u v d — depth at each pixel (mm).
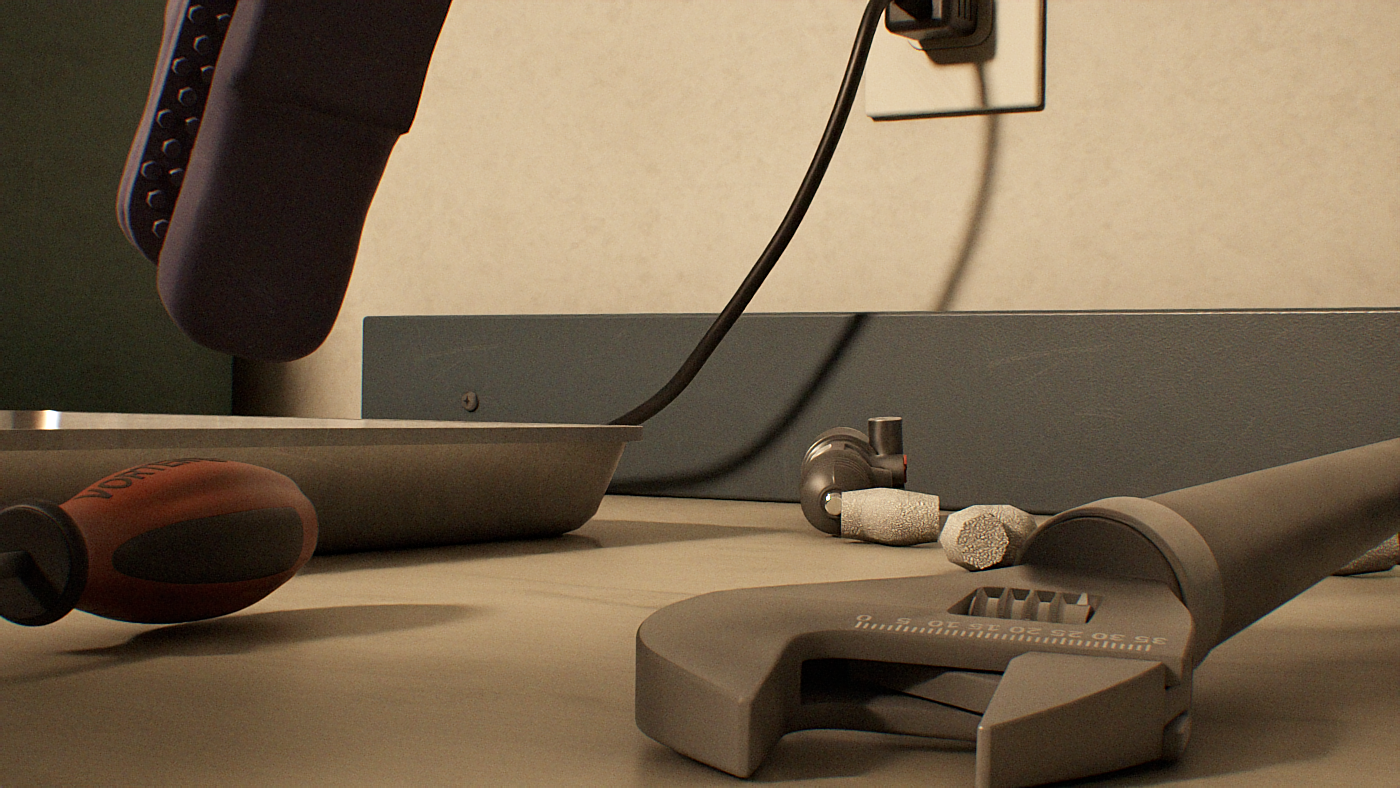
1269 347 706
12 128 874
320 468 497
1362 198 718
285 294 302
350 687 285
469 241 928
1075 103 775
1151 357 728
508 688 287
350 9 292
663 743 232
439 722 256
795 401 804
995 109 789
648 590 435
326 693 279
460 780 218
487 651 328
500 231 919
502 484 558
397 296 950
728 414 821
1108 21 768
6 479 421
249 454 476
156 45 935
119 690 279
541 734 249
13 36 874
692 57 866
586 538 589
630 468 845
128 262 924
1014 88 782
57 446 424
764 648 235
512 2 916
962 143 799
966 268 798
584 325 858
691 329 830
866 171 821
